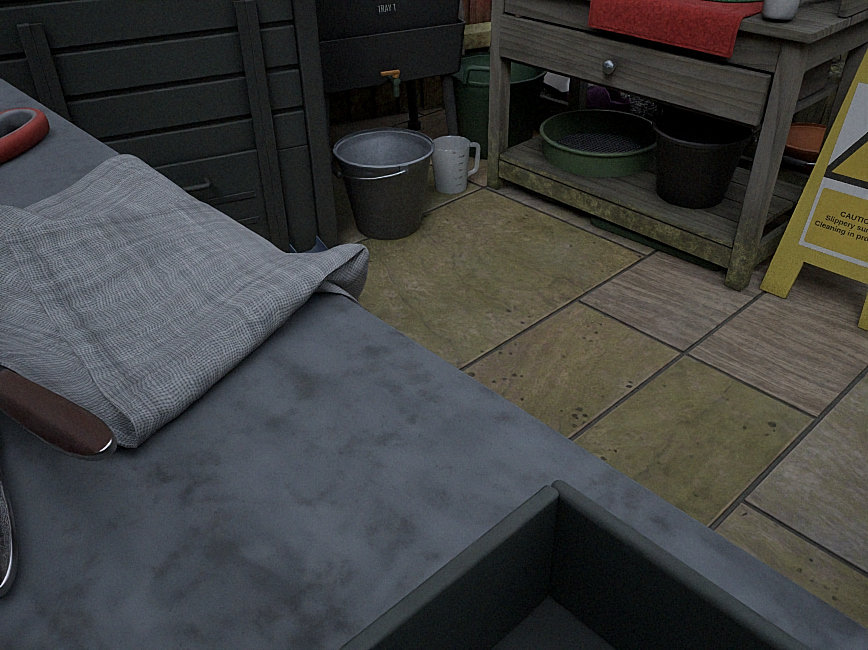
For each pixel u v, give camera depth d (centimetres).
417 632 13.9
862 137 167.6
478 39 287.3
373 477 21.6
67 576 19.1
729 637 13.8
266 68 177.5
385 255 207.4
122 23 159.8
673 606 14.6
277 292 26.8
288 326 27.7
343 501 20.9
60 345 26.1
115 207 35.3
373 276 198.7
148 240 31.1
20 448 22.8
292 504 20.9
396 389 24.7
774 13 157.0
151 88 169.5
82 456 18.3
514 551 15.4
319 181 195.3
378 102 289.2
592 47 190.5
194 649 17.4
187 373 23.9
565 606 17.4
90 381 24.6
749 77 164.8
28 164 40.0
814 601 18.2
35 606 18.4
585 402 157.3
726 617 13.6
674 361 168.7
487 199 234.2
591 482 21.3
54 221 31.0
